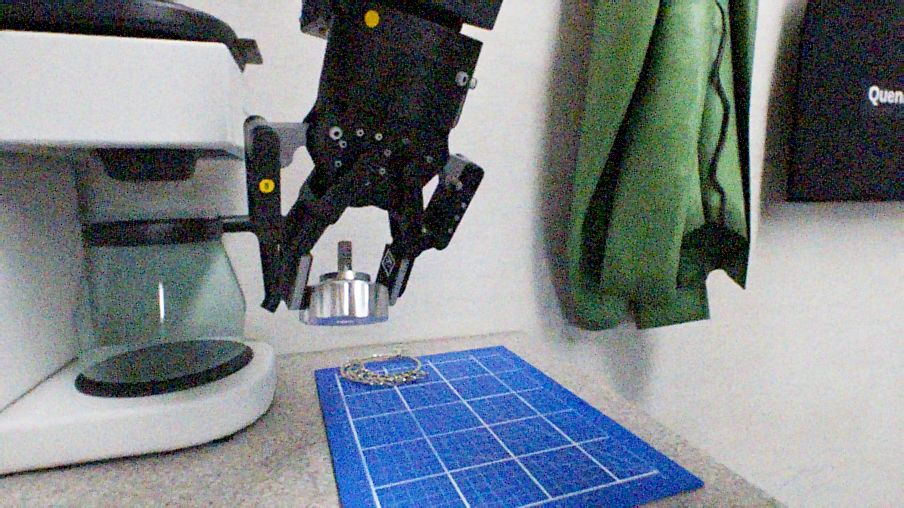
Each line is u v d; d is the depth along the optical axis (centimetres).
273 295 48.3
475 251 63.2
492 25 23.3
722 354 77.1
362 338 60.5
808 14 67.0
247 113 42.1
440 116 23.5
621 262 54.6
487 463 33.4
